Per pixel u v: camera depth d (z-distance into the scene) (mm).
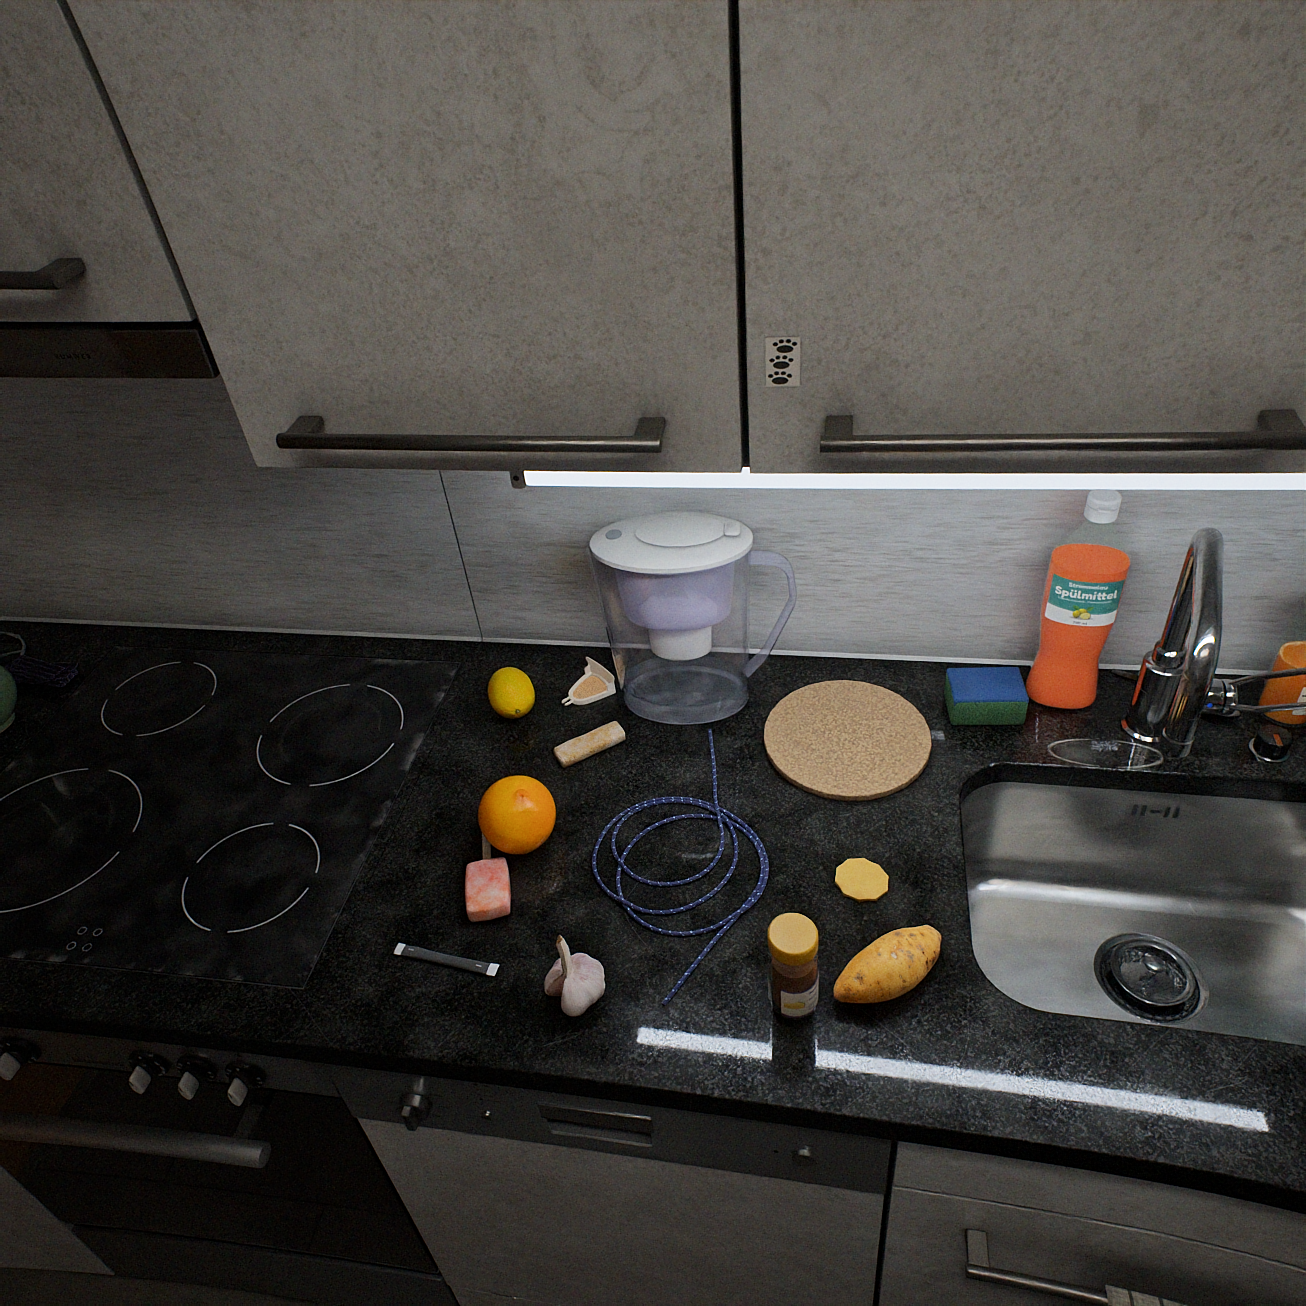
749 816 1117
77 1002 1022
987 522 1149
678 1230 1130
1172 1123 837
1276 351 655
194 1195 1385
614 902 1047
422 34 624
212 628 1482
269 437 834
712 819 1119
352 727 1292
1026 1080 872
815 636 1296
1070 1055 885
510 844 1065
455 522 1282
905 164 622
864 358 702
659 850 1093
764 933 1003
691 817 1122
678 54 606
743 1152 974
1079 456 721
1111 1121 841
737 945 995
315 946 1043
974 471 742
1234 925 1195
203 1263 1496
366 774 1225
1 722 1337
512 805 1058
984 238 640
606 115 634
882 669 1281
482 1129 1046
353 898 1085
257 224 720
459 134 657
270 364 790
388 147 670
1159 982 1156
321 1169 1212
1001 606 1218
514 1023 955
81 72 678
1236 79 571
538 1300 1357
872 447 699
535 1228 1202
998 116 598
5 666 1424
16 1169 1370
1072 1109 851
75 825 1207
